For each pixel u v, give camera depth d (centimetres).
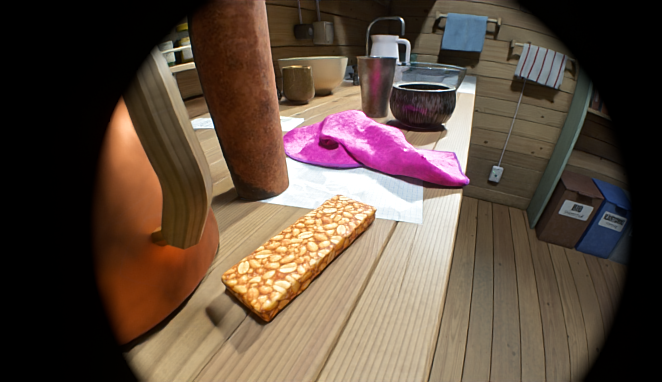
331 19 89.3
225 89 16.2
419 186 25.3
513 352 93.3
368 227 19.8
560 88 124.5
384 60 40.1
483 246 145.6
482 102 149.3
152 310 11.3
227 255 17.1
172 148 6.7
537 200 157.8
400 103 39.3
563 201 129.7
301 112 51.1
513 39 121.1
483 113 152.9
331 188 24.8
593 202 121.6
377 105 45.7
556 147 141.5
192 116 50.9
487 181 178.2
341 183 25.7
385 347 12.0
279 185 23.1
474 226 161.3
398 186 25.3
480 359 91.9
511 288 120.0
